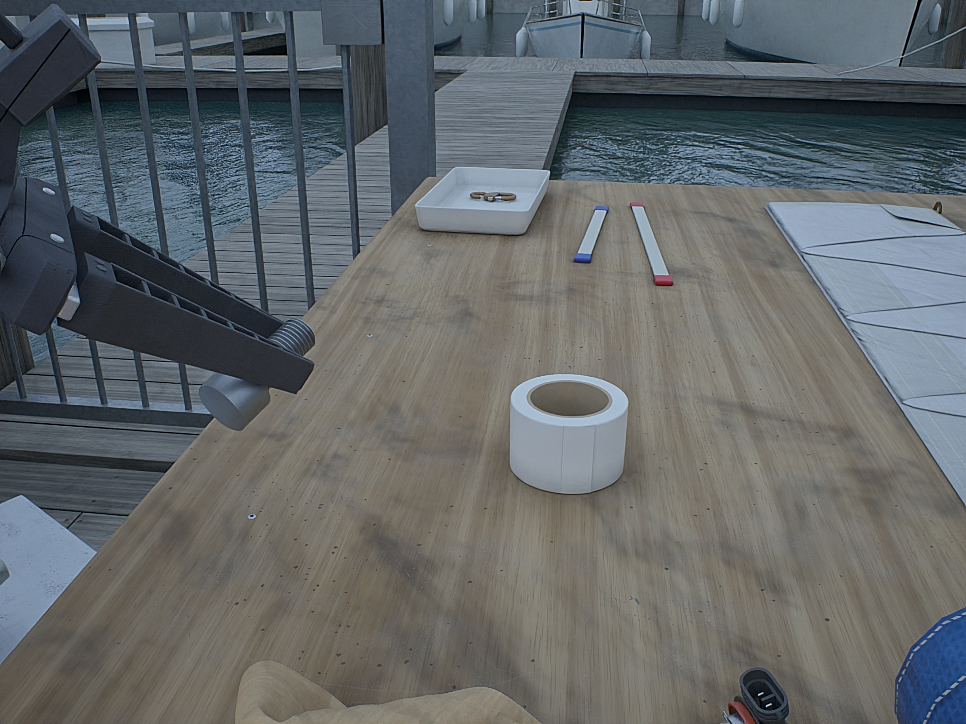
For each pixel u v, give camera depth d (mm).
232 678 414
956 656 315
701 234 1130
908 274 957
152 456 2149
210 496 560
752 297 909
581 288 933
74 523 1881
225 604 463
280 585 478
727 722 364
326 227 4104
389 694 405
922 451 613
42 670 416
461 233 1131
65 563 734
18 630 657
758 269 996
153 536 519
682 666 422
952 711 303
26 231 339
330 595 471
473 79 10029
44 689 405
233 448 617
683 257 1037
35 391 2484
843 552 505
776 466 595
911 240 1077
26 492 1995
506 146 6054
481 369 742
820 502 554
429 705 340
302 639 439
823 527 529
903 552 505
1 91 328
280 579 483
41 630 442
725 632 444
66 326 356
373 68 6857
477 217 1113
